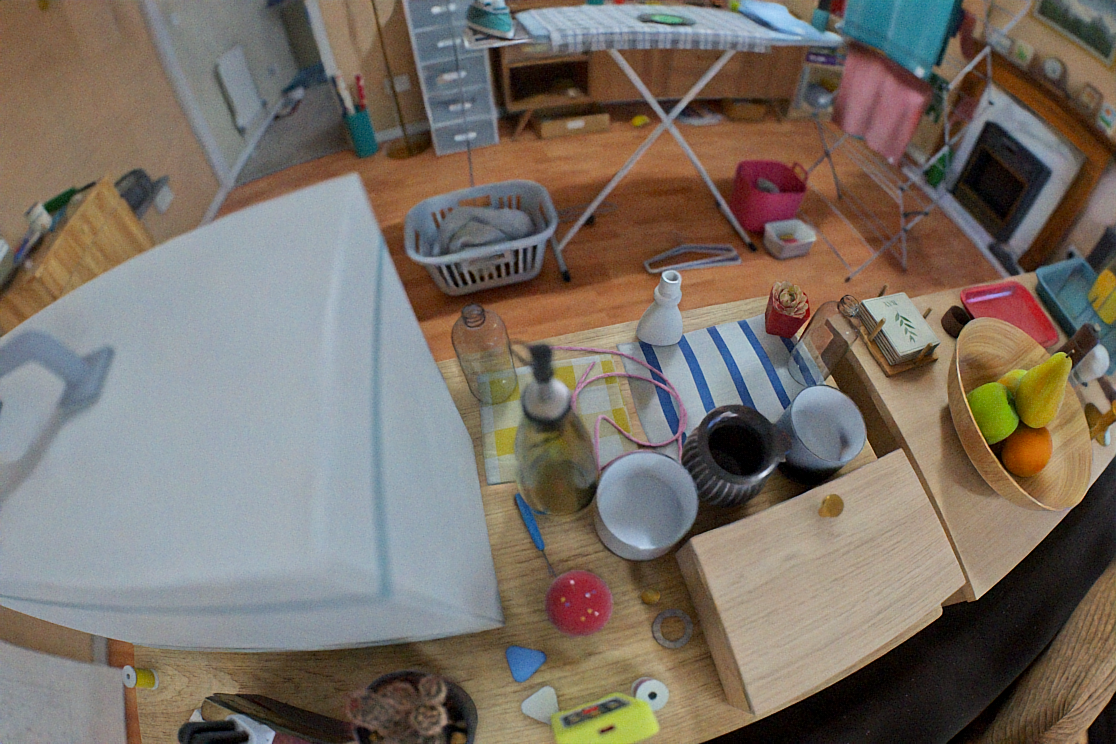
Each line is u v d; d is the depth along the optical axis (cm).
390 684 30.3
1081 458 32.5
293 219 19.7
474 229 151.9
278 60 308.9
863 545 35.0
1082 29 73.8
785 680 29.1
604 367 55.5
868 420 51.7
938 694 30.9
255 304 16.4
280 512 11.4
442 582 22.5
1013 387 39.4
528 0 166.4
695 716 33.5
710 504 42.5
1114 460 45.2
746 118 248.2
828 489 38.4
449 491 31.0
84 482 11.5
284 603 13.5
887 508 36.7
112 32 100.5
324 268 17.3
